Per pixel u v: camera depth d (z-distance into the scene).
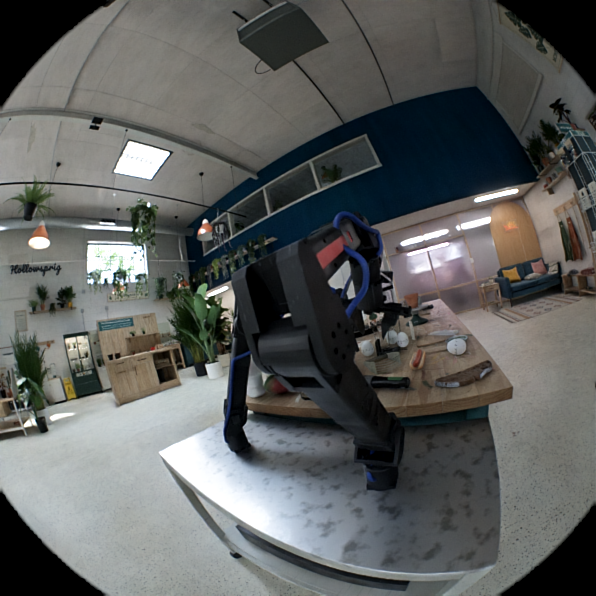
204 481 0.363
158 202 5.512
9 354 1.682
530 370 1.154
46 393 2.515
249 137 4.225
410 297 1.346
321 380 0.178
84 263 4.335
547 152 1.496
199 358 4.795
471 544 0.081
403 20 1.094
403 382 0.523
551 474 0.256
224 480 0.370
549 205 2.203
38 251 2.884
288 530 0.217
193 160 4.385
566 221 1.788
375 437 0.265
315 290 0.167
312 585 0.226
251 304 0.196
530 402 0.833
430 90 2.909
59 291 3.529
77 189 3.077
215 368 4.292
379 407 0.266
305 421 0.669
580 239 1.487
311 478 0.355
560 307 1.840
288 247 0.168
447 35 1.109
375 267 0.380
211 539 0.549
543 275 2.802
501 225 3.652
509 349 1.727
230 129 3.777
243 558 0.445
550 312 1.937
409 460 0.327
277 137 4.468
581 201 0.427
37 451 0.664
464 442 0.303
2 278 1.676
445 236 7.148
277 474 0.384
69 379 3.202
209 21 0.996
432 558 0.092
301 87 2.982
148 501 0.752
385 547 0.144
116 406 2.789
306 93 3.170
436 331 0.986
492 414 0.988
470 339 0.708
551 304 2.168
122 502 0.652
